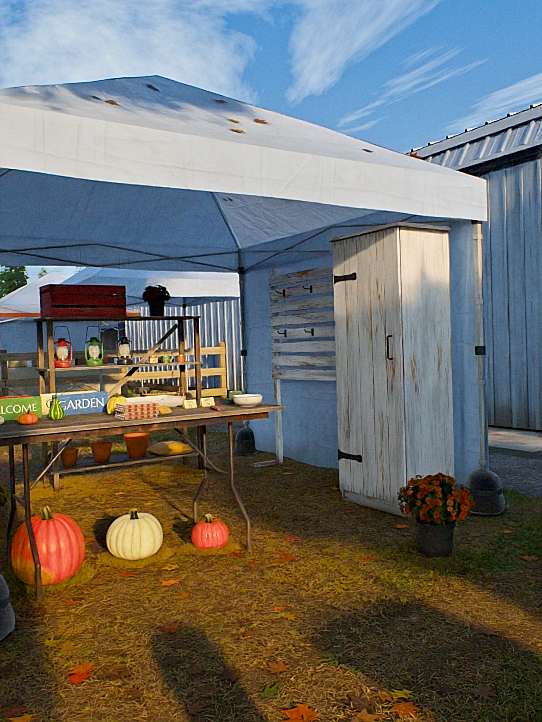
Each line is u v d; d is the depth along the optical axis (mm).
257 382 6400
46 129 2618
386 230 4023
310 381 5677
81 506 4586
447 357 4180
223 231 6218
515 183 7446
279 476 5393
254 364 6431
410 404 4007
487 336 7862
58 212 5271
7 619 2500
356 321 4297
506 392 7667
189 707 1989
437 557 3266
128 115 3140
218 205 5869
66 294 5451
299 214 5334
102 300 5327
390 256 4003
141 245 5999
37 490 5114
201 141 2986
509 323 7592
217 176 3033
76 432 2969
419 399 4048
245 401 3513
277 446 5940
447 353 4180
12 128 2546
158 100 3891
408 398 3998
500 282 7673
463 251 4202
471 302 4157
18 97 2733
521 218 7385
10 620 2514
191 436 7922
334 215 5152
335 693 2045
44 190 5007
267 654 2311
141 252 5939
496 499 3988
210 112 4031
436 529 3266
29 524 3005
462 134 8062
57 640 2483
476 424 4163
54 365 5260
